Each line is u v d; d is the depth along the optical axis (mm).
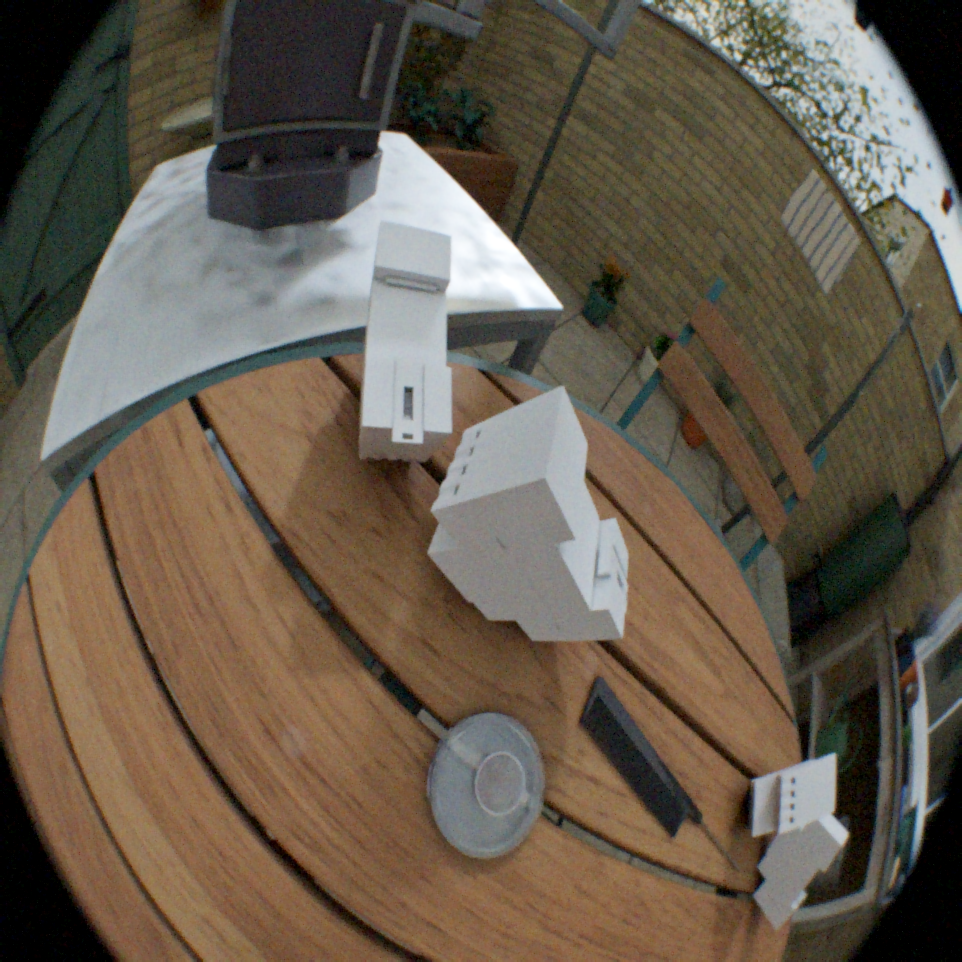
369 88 216
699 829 131
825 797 78
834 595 1188
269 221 234
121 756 52
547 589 121
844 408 871
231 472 507
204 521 119
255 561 124
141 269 159
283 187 220
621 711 153
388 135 493
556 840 114
